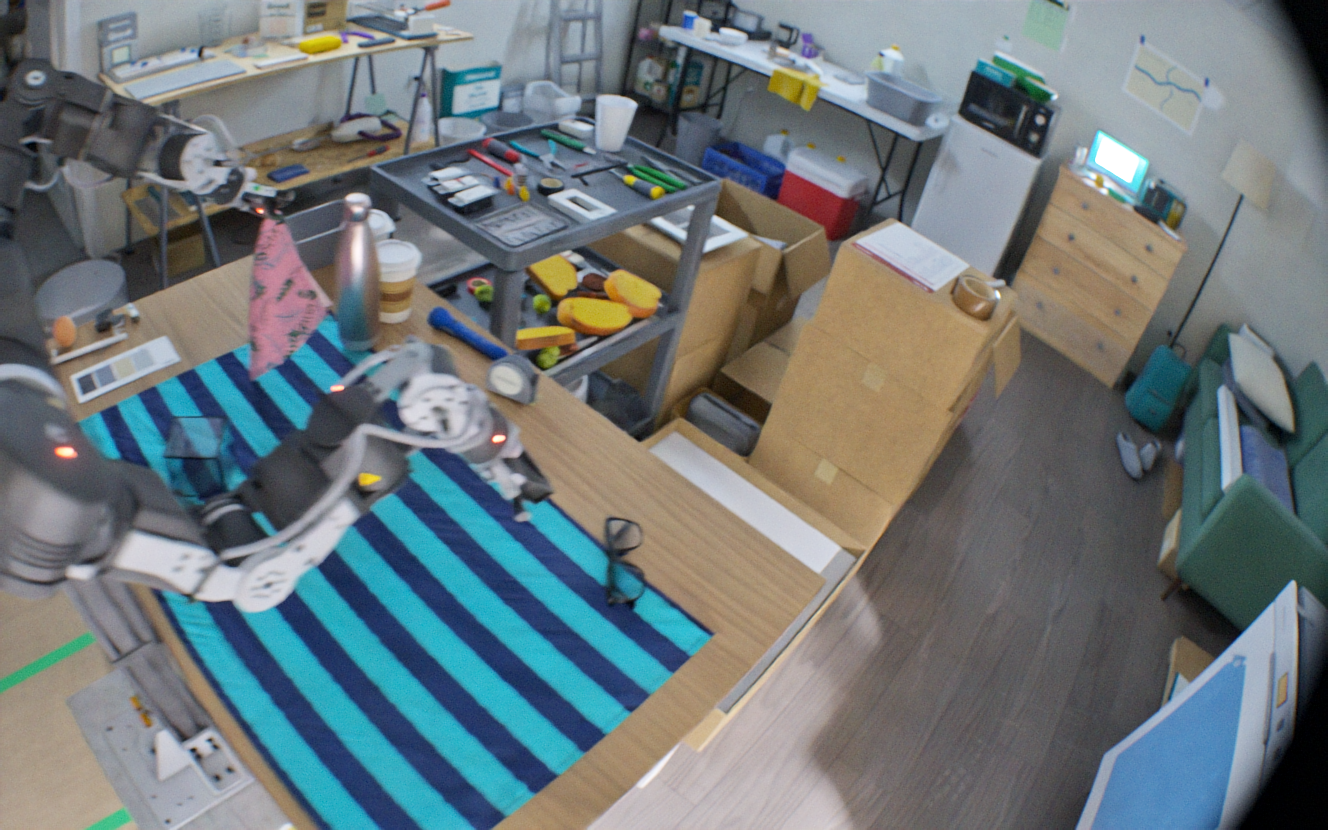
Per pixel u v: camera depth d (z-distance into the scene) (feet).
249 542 1.680
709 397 6.881
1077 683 5.271
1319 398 5.948
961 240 10.256
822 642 5.560
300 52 7.494
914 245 5.232
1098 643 5.653
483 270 6.029
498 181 4.698
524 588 2.787
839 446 5.656
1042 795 4.348
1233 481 5.455
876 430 5.358
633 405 6.662
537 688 2.451
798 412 5.805
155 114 2.092
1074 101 9.244
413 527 2.931
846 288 5.100
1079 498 7.377
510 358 3.528
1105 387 9.565
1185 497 6.806
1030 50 9.421
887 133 12.074
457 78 10.943
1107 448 8.282
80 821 3.235
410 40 8.205
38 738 3.590
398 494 3.052
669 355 6.155
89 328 3.532
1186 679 5.056
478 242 4.093
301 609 2.526
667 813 4.287
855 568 5.547
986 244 9.968
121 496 1.252
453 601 2.687
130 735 2.634
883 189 12.617
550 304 5.800
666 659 2.617
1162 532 7.054
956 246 10.359
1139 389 8.822
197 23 7.554
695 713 2.448
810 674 5.304
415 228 9.734
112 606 1.906
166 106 6.331
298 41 7.606
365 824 1.927
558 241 4.071
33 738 3.571
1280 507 4.674
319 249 4.191
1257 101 6.555
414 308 4.105
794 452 5.994
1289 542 4.516
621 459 3.424
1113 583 6.316
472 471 3.224
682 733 2.377
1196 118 7.631
